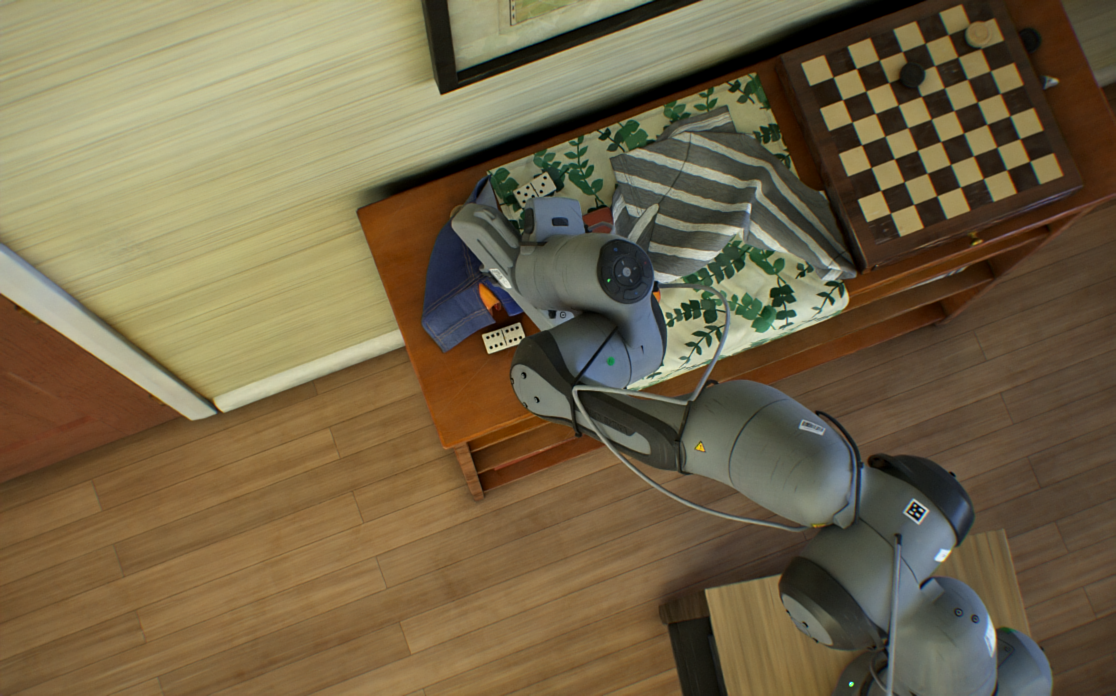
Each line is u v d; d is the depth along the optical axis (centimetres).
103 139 181.4
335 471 332.9
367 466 333.1
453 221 211.9
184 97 178.5
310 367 328.0
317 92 191.3
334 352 327.8
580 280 194.2
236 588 329.1
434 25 178.8
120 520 331.1
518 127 232.0
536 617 328.6
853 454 176.6
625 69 224.8
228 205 218.1
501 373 229.0
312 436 333.9
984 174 228.5
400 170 230.9
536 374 194.0
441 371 229.0
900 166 228.6
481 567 330.1
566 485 332.7
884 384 336.4
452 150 230.9
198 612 328.3
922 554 176.1
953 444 334.5
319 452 333.4
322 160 214.7
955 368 337.0
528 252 204.3
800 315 230.7
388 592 329.2
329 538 330.8
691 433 182.9
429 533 331.0
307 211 233.2
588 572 330.0
